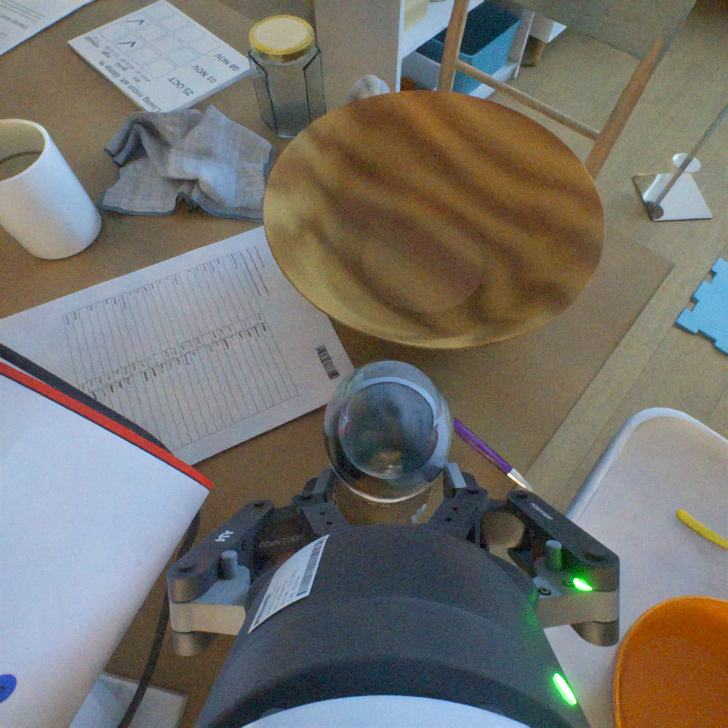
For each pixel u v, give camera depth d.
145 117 0.489
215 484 0.360
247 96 0.569
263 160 0.515
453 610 0.078
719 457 0.361
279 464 0.368
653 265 0.461
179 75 0.575
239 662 0.079
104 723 0.265
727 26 1.969
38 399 0.154
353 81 0.585
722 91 1.772
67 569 0.151
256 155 0.513
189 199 0.466
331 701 0.056
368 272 0.445
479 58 1.539
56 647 0.151
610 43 0.705
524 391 0.398
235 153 0.503
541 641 0.087
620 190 1.532
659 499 0.348
